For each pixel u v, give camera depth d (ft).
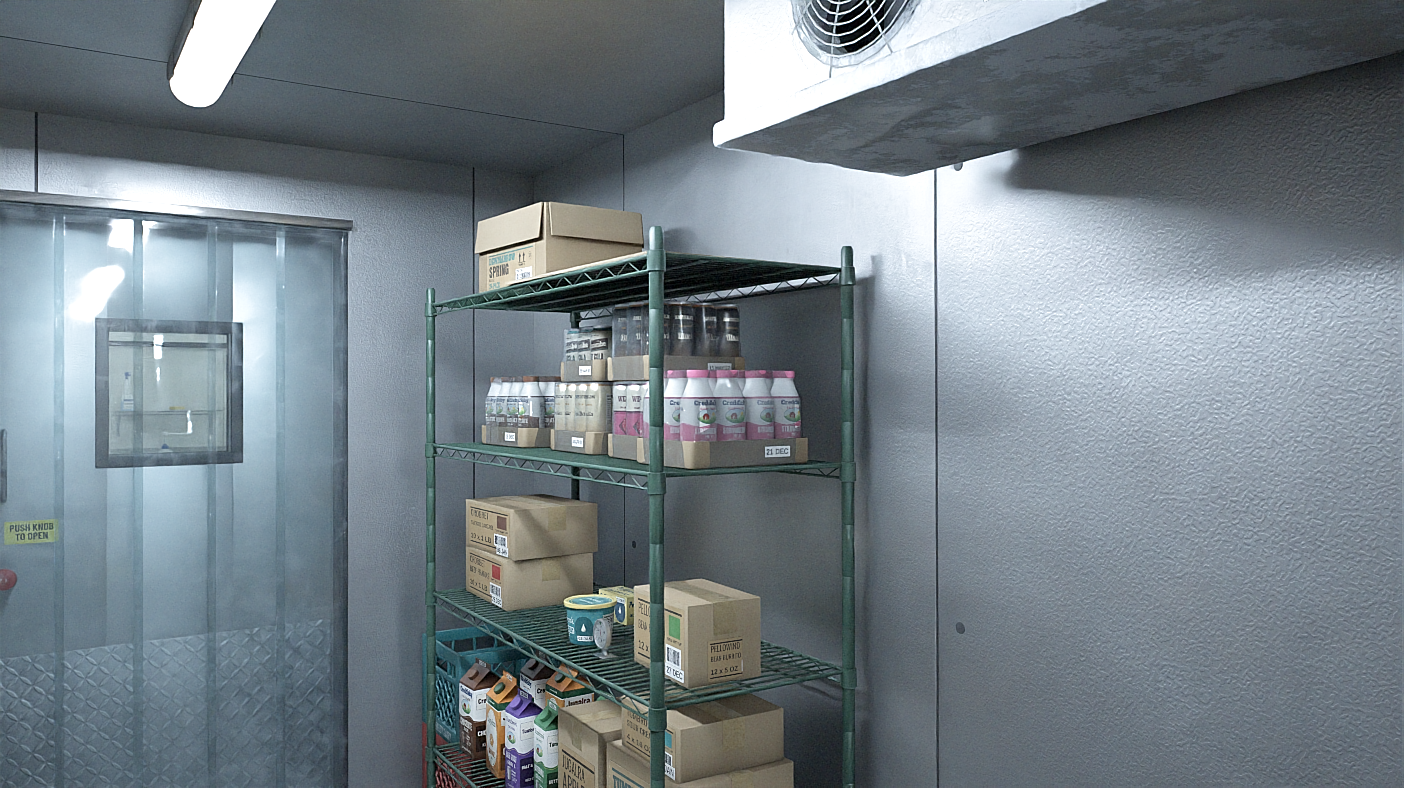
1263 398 4.352
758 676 6.194
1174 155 4.696
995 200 5.581
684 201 8.296
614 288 7.560
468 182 10.450
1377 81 3.981
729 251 7.750
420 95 7.940
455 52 6.937
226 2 5.356
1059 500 5.227
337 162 9.724
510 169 10.587
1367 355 4.010
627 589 7.851
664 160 8.565
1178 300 4.679
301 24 6.402
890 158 5.169
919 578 6.063
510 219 7.987
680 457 5.939
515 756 7.781
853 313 6.363
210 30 5.789
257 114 8.470
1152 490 4.788
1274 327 4.314
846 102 4.198
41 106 8.217
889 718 6.277
